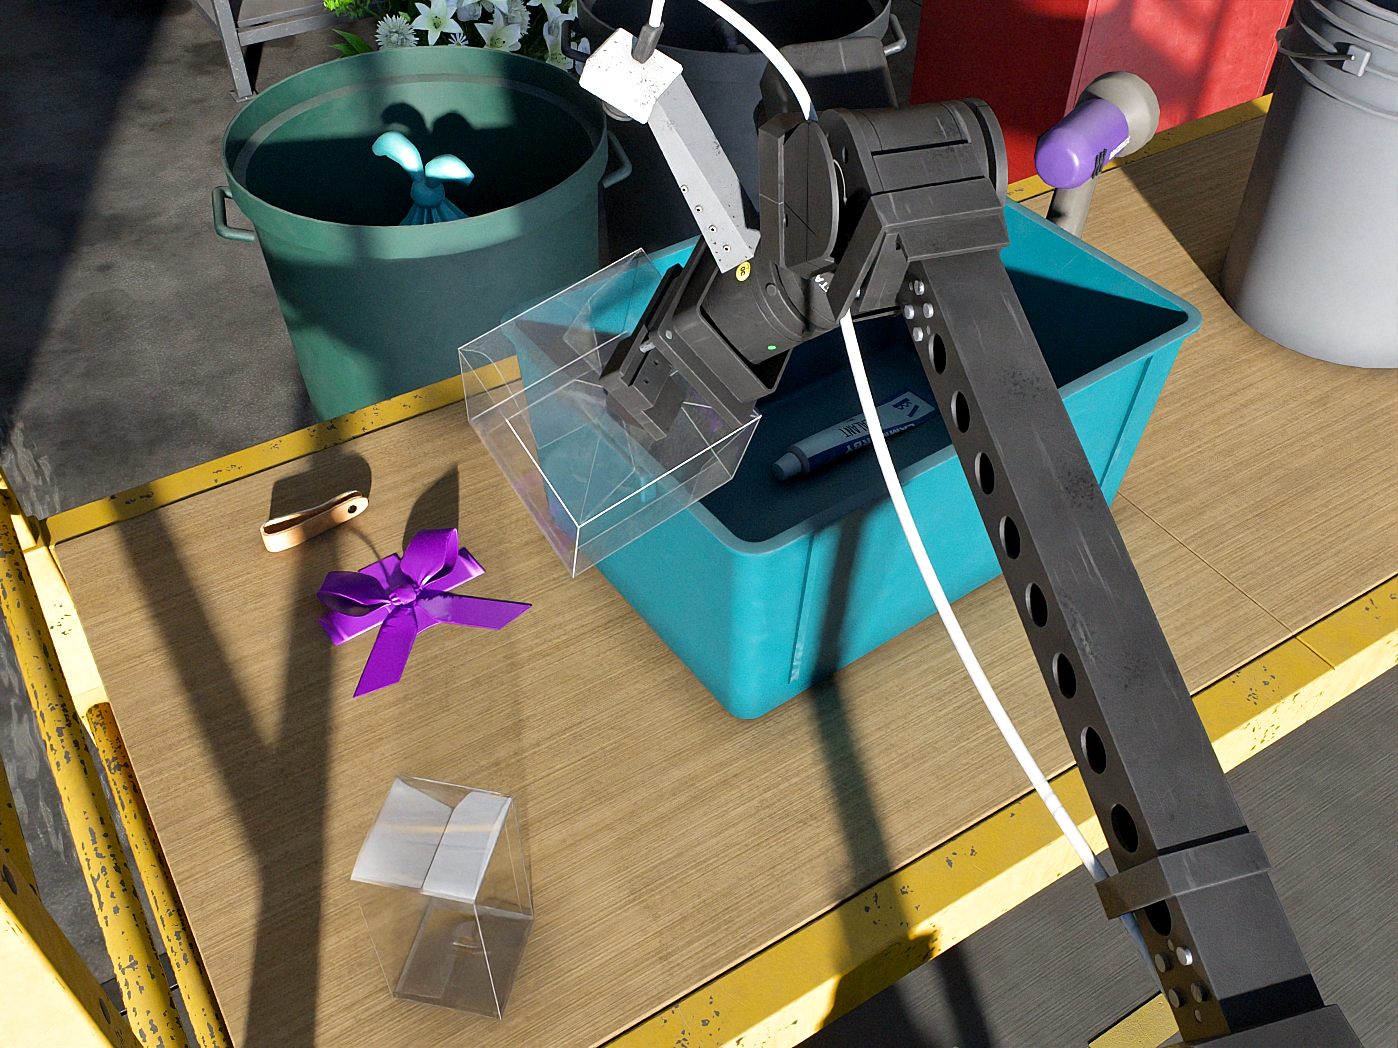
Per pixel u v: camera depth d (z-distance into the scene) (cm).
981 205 48.7
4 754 202.7
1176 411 130.7
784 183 55.3
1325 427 129.1
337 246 168.7
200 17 403.3
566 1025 84.3
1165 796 40.6
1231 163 167.6
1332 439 127.7
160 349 279.1
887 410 128.7
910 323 51.4
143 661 106.1
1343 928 183.2
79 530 117.4
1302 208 129.2
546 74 201.8
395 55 204.6
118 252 306.5
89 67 377.5
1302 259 131.9
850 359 52.5
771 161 55.4
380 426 128.3
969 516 101.9
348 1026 84.2
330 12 363.0
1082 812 96.6
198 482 122.1
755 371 67.1
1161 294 107.0
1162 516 119.6
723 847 94.0
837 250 53.7
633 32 246.1
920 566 48.8
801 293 60.8
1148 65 260.3
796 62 58.1
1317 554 116.2
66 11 405.8
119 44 388.8
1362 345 134.2
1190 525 118.7
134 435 258.5
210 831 94.6
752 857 93.4
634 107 58.4
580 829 95.0
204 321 286.7
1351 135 121.5
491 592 112.0
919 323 50.5
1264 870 39.8
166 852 93.3
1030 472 45.5
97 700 130.0
